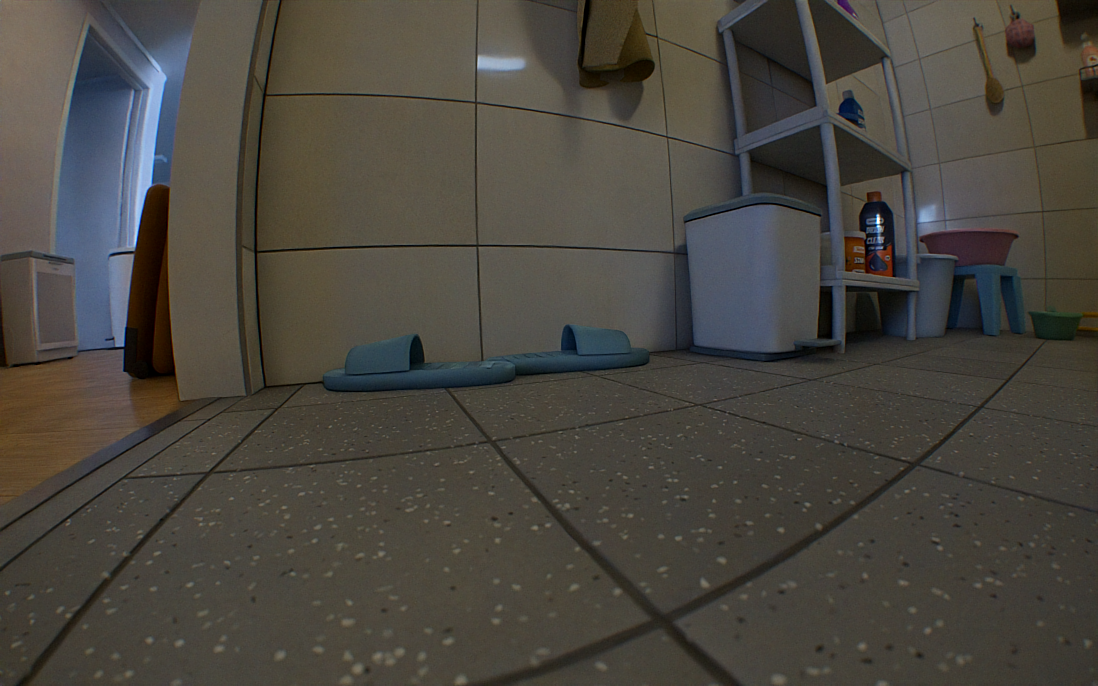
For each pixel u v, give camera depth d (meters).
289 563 0.131
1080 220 0.743
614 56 0.597
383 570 0.134
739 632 0.097
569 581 0.131
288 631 0.096
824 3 0.623
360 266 0.558
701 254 0.709
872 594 0.100
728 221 0.637
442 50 0.568
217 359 0.435
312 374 0.541
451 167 0.598
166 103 2.493
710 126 0.809
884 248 0.829
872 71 1.168
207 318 0.425
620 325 0.749
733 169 0.845
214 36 0.374
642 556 0.143
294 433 0.302
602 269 0.724
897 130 0.785
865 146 0.695
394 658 0.092
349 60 0.510
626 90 0.715
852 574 0.112
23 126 0.899
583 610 0.115
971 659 0.062
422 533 0.163
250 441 0.276
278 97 0.475
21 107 0.853
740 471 0.213
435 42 0.561
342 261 0.546
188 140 0.386
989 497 0.134
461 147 0.601
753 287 0.610
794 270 0.605
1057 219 0.820
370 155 0.545
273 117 0.477
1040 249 0.896
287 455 0.250
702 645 0.095
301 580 0.122
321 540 0.151
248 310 0.460
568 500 0.194
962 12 0.911
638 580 0.128
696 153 0.797
